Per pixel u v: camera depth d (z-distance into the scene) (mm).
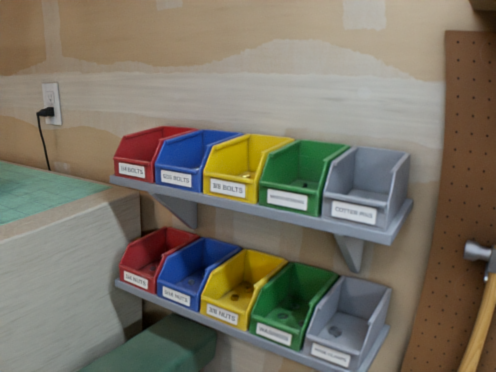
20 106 1447
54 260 924
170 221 1034
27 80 1385
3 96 1517
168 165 799
